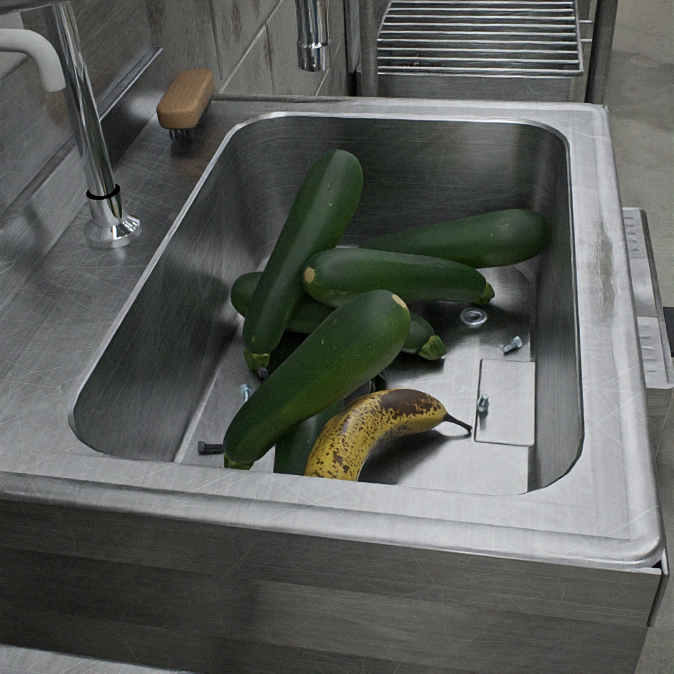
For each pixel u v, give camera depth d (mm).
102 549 484
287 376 586
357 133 821
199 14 974
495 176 820
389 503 451
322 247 723
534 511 441
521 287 825
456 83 1863
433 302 814
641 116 2747
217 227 765
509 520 438
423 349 739
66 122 690
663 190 2393
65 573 511
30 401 527
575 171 706
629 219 1839
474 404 706
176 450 679
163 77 850
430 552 431
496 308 802
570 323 576
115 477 476
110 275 627
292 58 1408
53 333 578
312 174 724
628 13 3452
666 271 2103
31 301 608
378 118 809
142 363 622
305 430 631
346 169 720
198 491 465
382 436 628
